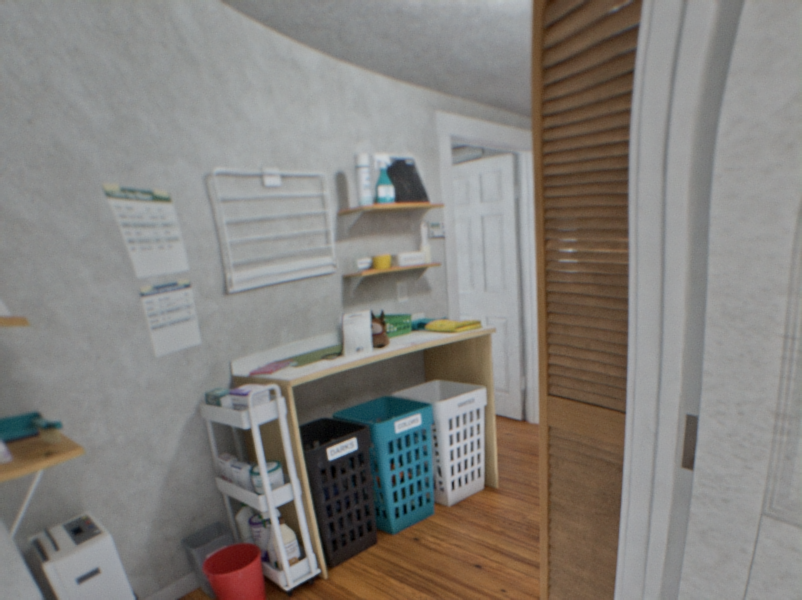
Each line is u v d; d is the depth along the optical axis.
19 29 1.459
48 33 1.487
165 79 1.648
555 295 1.286
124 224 1.670
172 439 2.143
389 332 2.527
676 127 0.597
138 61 1.601
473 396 2.803
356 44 1.891
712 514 0.830
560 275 1.244
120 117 1.595
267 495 2.083
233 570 2.346
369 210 2.272
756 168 0.544
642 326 0.796
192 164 1.755
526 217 3.284
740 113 0.530
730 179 0.566
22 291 1.546
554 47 0.997
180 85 1.675
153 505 2.180
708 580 0.888
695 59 0.557
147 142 1.651
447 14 1.733
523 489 3.170
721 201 0.586
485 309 3.898
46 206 1.533
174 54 1.652
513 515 2.912
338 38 1.853
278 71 1.860
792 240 0.558
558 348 1.360
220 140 1.792
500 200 3.307
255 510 2.483
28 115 1.481
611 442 1.363
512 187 3.184
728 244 0.610
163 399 2.039
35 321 1.587
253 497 2.121
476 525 2.839
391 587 2.416
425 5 1.686
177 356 2.011
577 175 1.069
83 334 1.696
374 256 2.443
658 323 0.777
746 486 0.770
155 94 1.639
